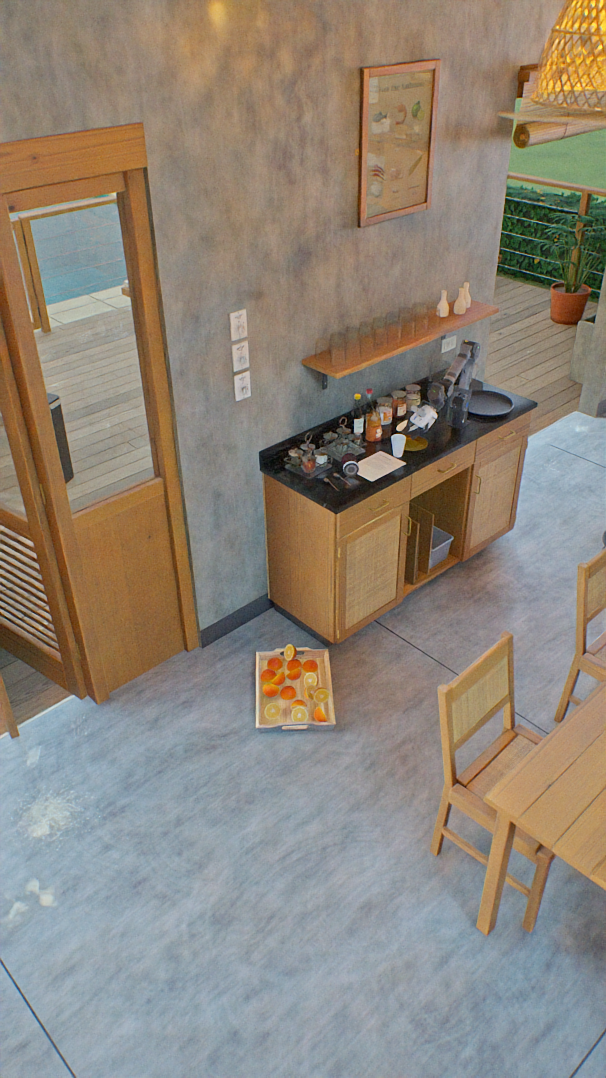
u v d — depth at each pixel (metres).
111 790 3.579
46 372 7.147
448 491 4.569
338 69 3.365
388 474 3.936
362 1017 2.807
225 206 3.269
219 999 2.861
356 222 3.786
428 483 4.140
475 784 3.029
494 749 3.155
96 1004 2.854
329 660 4.213
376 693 4.023
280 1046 2.736
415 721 3.874
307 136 3.399
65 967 2.959
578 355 6.733
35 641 4.061
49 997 2.875
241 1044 2.743
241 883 3.215
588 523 5.177
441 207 4.138
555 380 6.880
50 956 2.992
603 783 2.656
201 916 3.108
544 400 6.588
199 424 3.648
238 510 4.048
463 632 4.371
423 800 3.516
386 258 4.020
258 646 4.305
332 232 3.711
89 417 6.446
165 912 3.123
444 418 4.395
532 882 3.202
